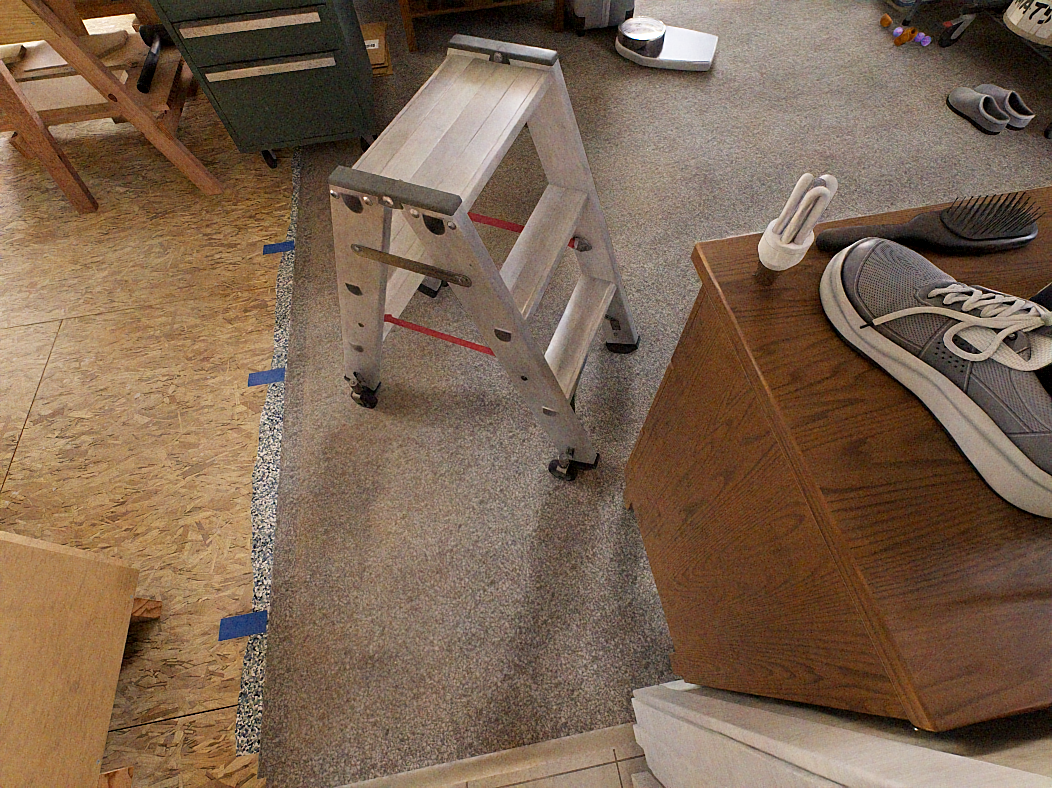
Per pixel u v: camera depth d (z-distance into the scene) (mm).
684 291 1554
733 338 491
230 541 1214
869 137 1896
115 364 1488
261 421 1375
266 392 1422
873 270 441
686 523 771
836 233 513
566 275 1603
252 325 1544
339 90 1650
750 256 525
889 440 418
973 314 385
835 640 435
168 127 1621
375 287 887
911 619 351
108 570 1016
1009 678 332
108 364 1489
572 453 1192
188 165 1744
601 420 1342
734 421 552
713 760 541
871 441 418
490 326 850
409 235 964
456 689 1044
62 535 1235
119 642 1012
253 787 973
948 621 349
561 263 1629
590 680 1044
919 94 2021
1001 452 380
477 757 984
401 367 1449
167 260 1697
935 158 1824
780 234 450
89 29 2532
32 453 1351
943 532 379
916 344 418
